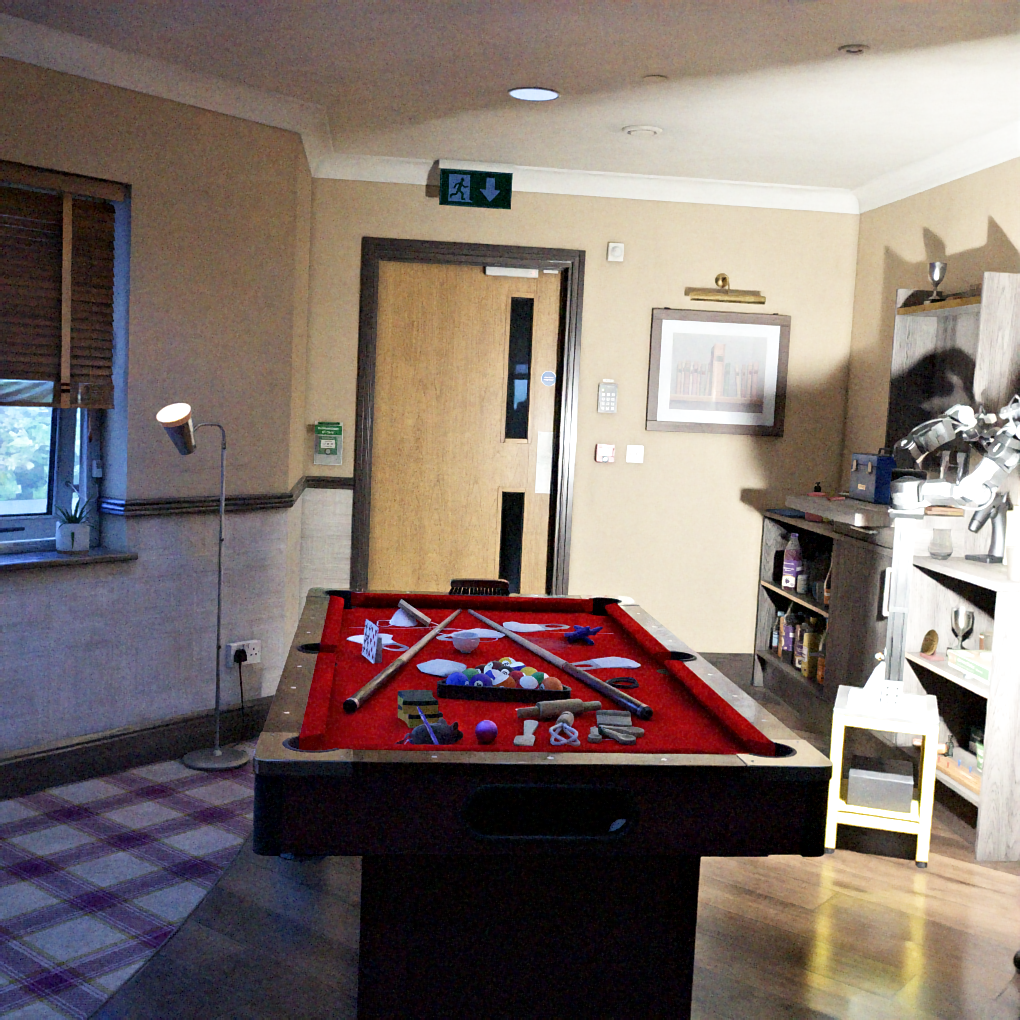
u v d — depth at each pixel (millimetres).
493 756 2083
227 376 4611
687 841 2102
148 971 2917
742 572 6186
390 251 5821
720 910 3426
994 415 4209
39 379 4063
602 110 4573
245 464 4719
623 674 2924
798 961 3132
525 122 4835
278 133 4690
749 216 6007
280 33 3768
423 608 3686
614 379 6012
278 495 4836
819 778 2112
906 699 3995
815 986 3001
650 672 2959
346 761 2015
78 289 4143
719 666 6201
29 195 3977
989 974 3109
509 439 6083
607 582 6111
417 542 6086
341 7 3482
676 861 2269
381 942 2220
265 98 4554
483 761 2052
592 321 5971
